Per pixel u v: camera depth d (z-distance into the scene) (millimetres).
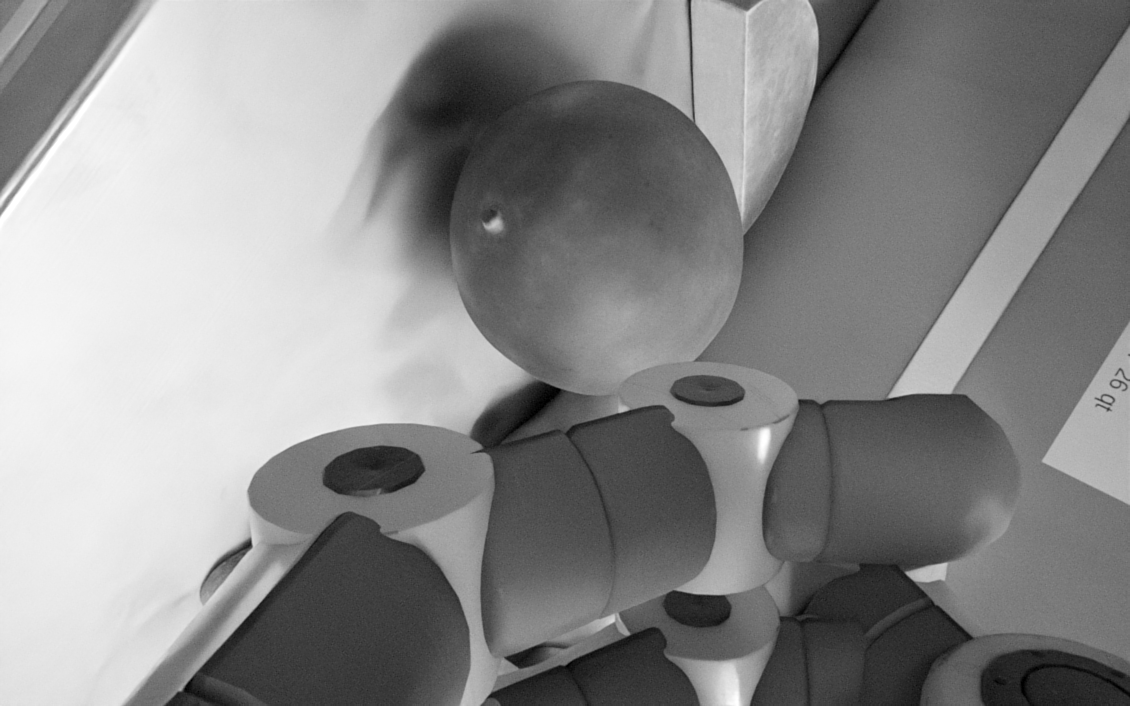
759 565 105
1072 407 428
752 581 105
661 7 386
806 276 498
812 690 111
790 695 111
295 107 271
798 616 123
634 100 298
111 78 227
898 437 101
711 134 445
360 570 72
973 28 509
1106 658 103
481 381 411
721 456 98
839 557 105
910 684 106
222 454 312
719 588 104
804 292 496
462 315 377
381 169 307
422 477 86
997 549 420
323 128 281
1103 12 485
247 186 270
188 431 296
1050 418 430
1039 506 419
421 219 332
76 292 246
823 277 494
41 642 291
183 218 259
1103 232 448
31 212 228
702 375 111
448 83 312
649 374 112
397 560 75
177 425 292
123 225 247
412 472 85
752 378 111
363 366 345
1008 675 98
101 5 231
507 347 315
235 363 298
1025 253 456
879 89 519
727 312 345
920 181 492
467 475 86
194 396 291
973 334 452
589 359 309
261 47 254
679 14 398
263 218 280
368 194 307
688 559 97
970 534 101
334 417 346
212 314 282
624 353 310
